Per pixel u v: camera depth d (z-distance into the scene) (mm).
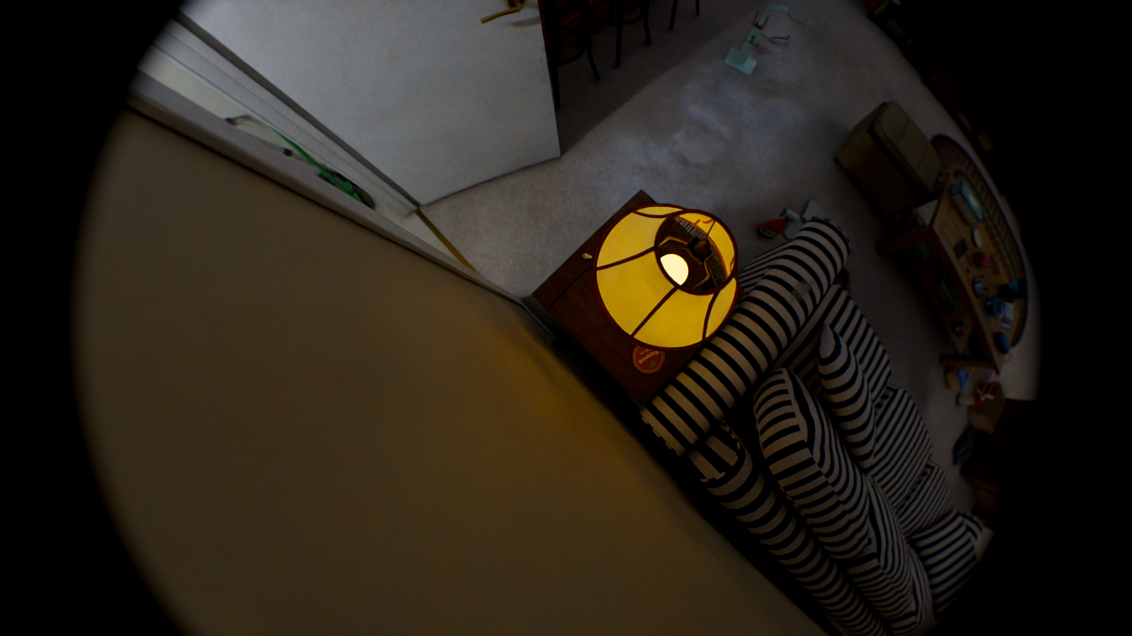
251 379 86
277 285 135
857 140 1082
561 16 1384
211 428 60
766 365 804
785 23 1382
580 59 1515
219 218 117
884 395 879
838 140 1329
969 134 1104
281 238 167
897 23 1107
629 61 1484
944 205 835
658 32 1475
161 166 84
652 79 1465
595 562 178
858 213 1305
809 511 568
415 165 1201
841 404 626
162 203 79
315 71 580
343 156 964
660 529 344
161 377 52
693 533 458
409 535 98
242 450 66
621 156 1464
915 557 642
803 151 1357
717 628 198
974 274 797
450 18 598
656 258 384
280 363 105
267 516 59
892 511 648
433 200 1535
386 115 867
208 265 94
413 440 148
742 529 1230
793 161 1363
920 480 808
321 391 117
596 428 565
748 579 463
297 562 56
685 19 1461
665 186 1435
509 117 1096
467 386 261
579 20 1480
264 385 90
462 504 137
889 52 1263
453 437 181
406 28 581
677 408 815
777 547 611
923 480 798
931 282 1101
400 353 207
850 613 538
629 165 1458
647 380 841
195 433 54
